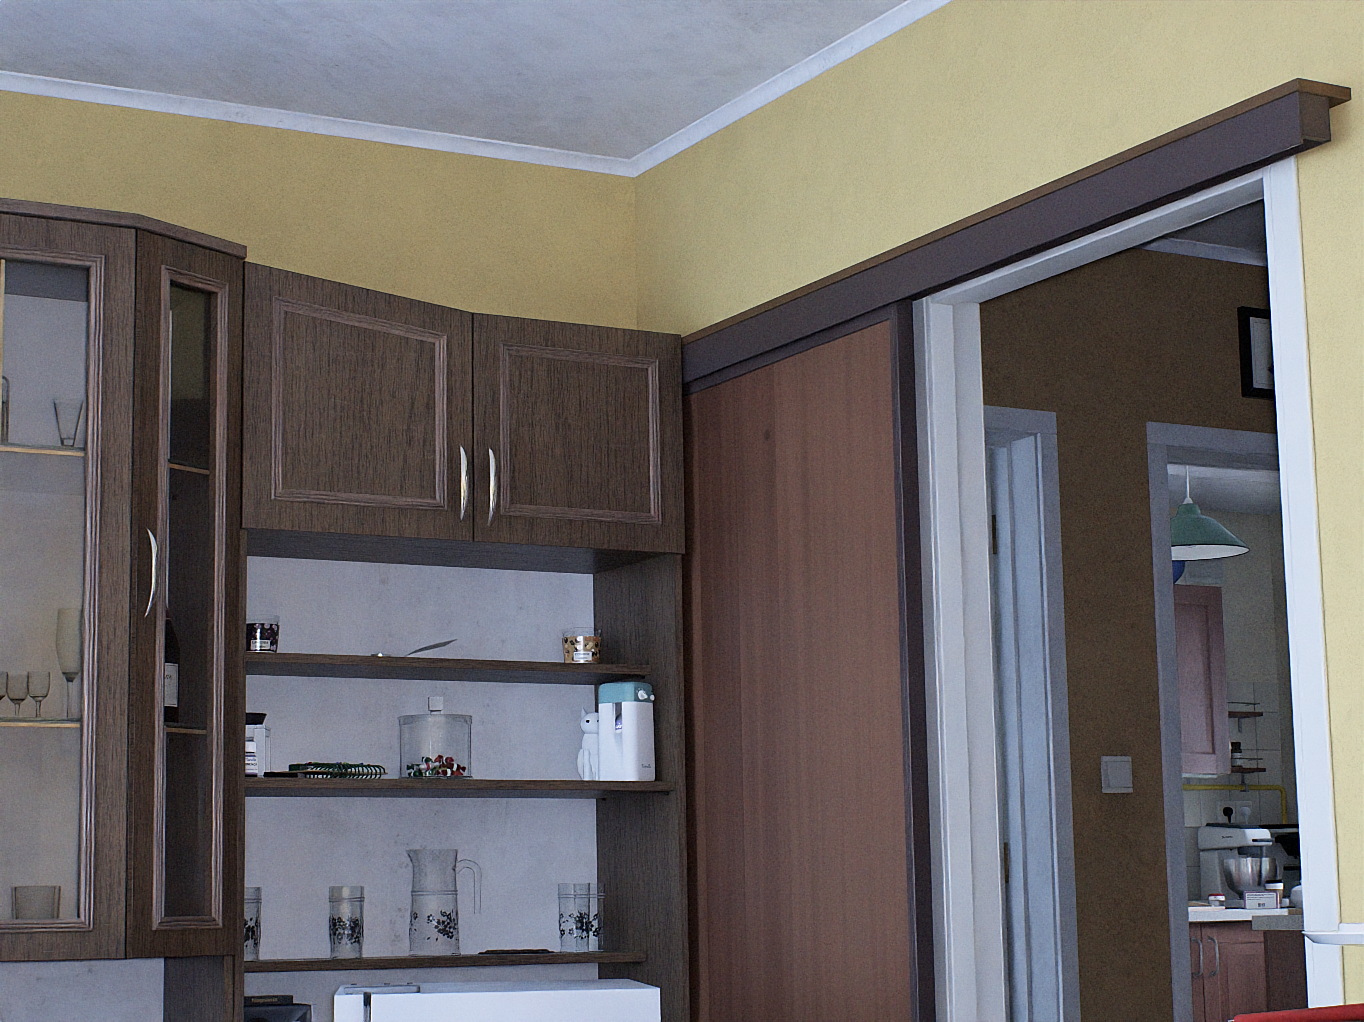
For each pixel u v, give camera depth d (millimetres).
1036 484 5602
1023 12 4031
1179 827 5645
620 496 4659
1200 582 9952
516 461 4564
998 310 5620
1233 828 9519
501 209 5041
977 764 4135
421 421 4483
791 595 4420
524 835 4854
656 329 5079
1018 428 5584
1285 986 6608
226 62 4534
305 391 4382
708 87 4726
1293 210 3434
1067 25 3926
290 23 4340
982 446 4233
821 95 4567
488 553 4685
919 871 4019
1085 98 3875
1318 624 3345
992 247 3906
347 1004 3419
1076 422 5682
